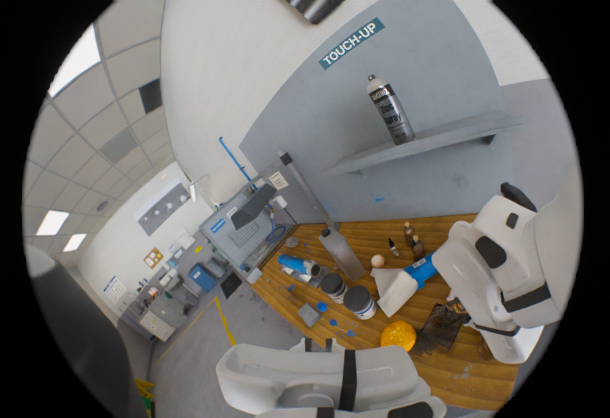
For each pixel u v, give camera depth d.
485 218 0.077
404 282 0.346
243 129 0.875
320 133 0.591
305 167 0.777
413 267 0.355
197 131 1.314
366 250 0.604
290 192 1.010
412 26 0.163
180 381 1.101
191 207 3.654
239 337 1.621
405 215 0.589
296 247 0.954
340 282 0.446
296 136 0.673
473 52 0.110
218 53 0.529
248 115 0.765
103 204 1.635
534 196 0.151
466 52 0.124
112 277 2.008
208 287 3.340
